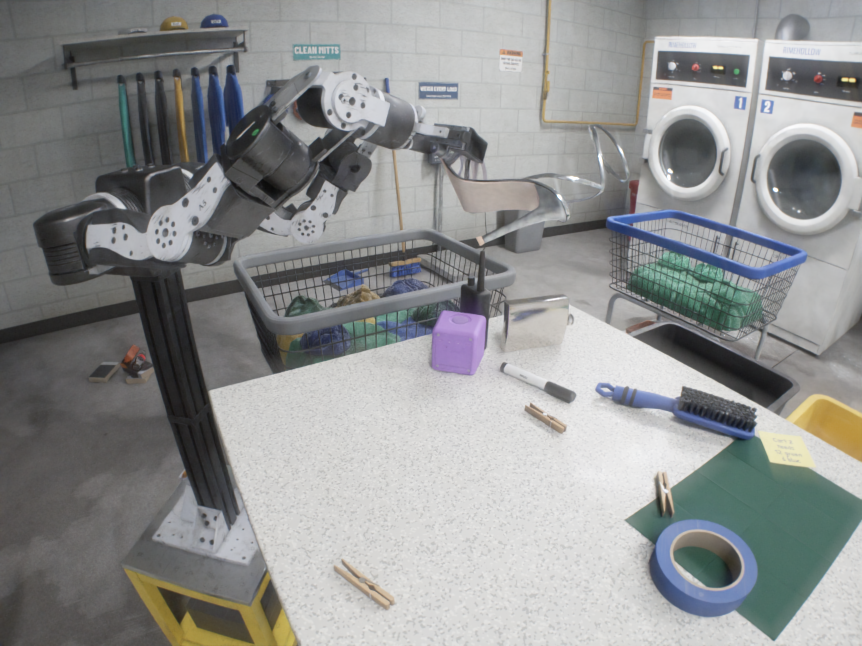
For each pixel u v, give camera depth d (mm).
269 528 511
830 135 2214
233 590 861
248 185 465
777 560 445
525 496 564
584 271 3917
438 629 408
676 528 475
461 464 615
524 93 4012
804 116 2355
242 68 2862
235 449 628
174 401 836
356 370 818
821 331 2551
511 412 716
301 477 587
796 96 2359
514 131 4116
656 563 442
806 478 556
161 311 753
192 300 3287
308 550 487
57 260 538
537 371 820
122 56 2459
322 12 2957
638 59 4520
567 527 518
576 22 3978
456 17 3433
